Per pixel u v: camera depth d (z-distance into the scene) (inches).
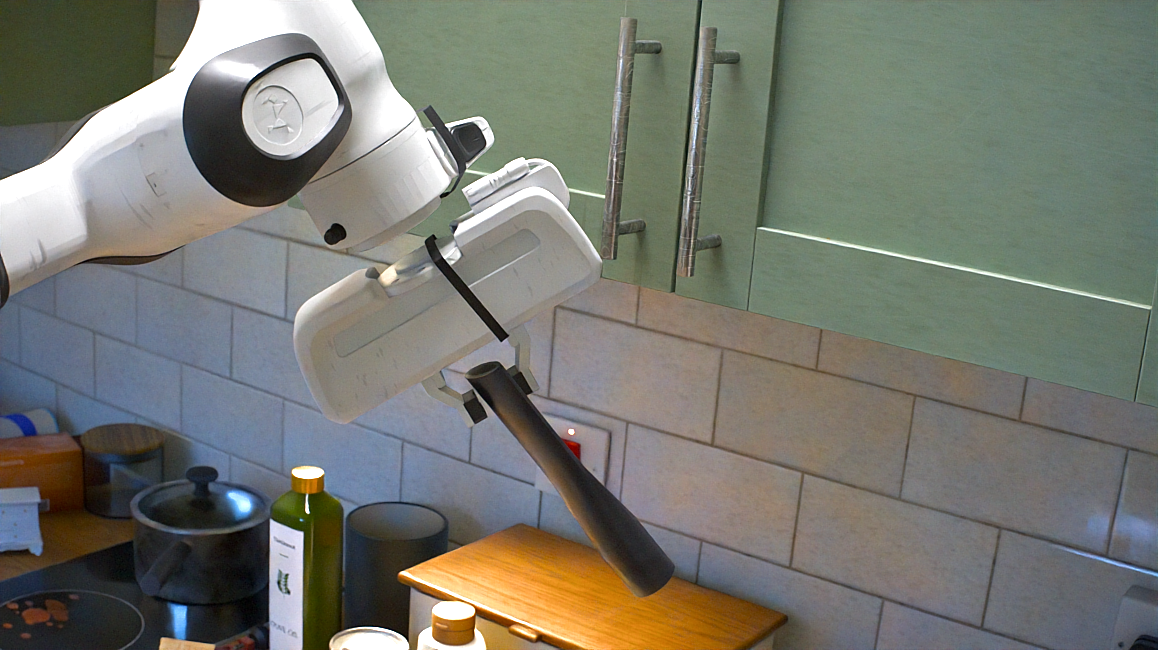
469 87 43.97
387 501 65.94
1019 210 34.69
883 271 36.75
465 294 34.89
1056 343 34.35
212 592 62.37
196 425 73.30
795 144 37.96
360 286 34.65
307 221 66.11
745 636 50.84
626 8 39.92
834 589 53.17
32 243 30.07
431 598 52.94
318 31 31.99
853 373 51.38
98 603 61.25
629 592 53.78
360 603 59.61
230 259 69.68
